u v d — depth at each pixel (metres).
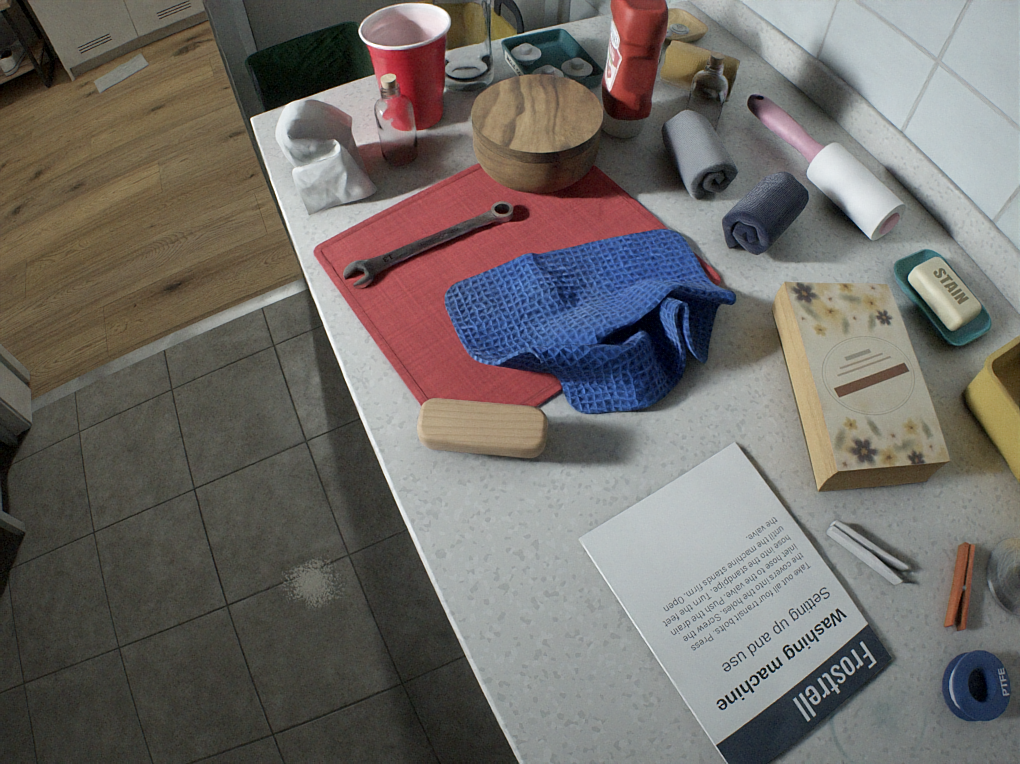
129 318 1.671
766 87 0.735
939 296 0.538
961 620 0.406
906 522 0.456
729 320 0.554
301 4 1.026
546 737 0.389
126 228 1.854
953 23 0.503
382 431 0.503
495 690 0.405
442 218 0.613
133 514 1.381
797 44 0.708
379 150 0.670
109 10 2.202
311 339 1.624
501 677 0.410
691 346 0.502
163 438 1.483
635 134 0.675
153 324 1.658
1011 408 0.447
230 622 1.263
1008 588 0.414
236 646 1.237
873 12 0.584
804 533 0.456
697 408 0.511
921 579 0.432
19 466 1.435
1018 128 0.489
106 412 1.519
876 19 0.585
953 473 0.475
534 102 0.598
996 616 0.411
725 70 0.673
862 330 0.501
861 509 0.463
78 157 2.068
